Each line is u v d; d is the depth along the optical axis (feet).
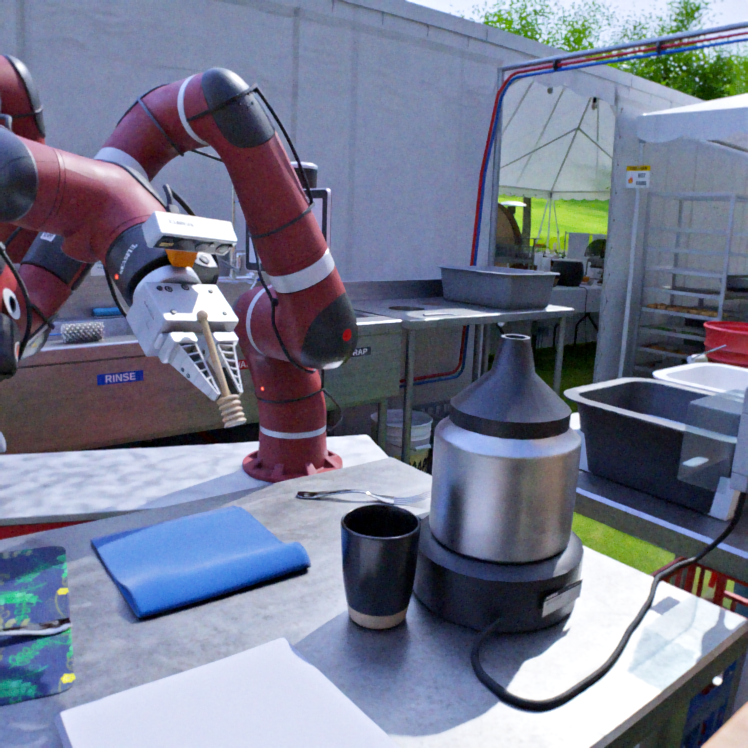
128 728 1.462
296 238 3.195
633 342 15.959
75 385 6.367
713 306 19.429
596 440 3.338
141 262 2.008
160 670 1.764
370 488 3.161
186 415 7.173
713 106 13.684
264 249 3.231
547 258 44.256
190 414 7.200
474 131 12.224
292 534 2.651
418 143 11.473
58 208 1.980
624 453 3.213
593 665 1.858
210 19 8.831
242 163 2.966
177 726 1.483
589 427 3.356
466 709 1.671
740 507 2.349
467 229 12.579
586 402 3.276
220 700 1.584
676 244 16.371
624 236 15.820
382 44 10.635
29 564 2.264
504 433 1.969
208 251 2.072
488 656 1.901
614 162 15.035
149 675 1.739
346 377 8.409
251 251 4.361
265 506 2.906
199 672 1.685
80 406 6.436
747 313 15.079
